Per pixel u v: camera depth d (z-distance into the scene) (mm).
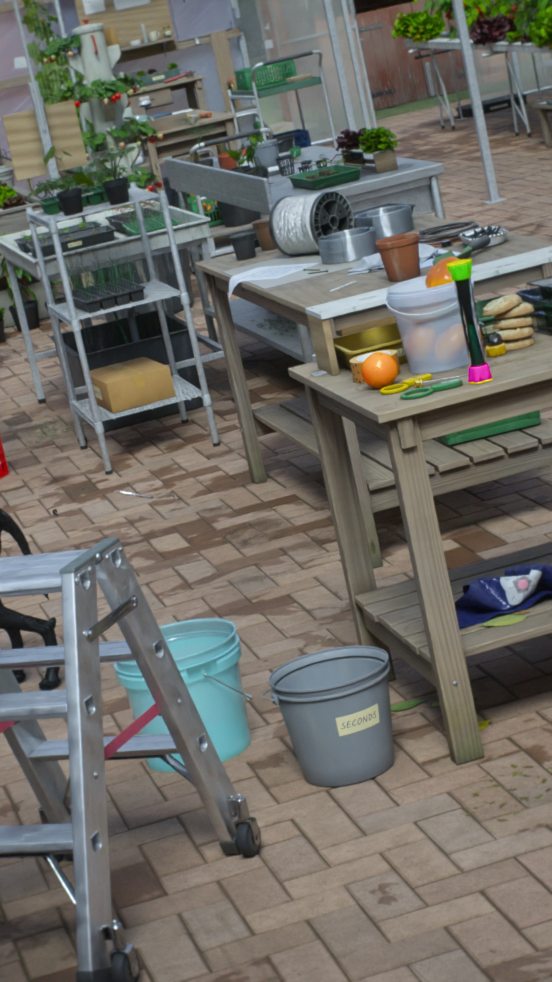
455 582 5882
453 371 5419
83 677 4582
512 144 17510
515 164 16263
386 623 5685
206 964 4601
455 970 4335
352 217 7947
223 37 20026
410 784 5295
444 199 15220
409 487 5210
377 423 5336
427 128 20109
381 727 5370
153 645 4846
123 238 10390
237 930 4717
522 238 7313
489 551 6998
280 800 5371
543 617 5455
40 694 4676
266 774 5555
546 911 4497
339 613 6708
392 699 5886
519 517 7301
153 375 9324
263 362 10882
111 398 9286
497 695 5748
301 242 7886
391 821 5104
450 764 5364
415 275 7006
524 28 17506
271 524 7871
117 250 9805
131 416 10056
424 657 5401
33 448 10038
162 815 5436
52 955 4794
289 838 5142
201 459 9109
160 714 4912
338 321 6947
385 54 22705
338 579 7050
